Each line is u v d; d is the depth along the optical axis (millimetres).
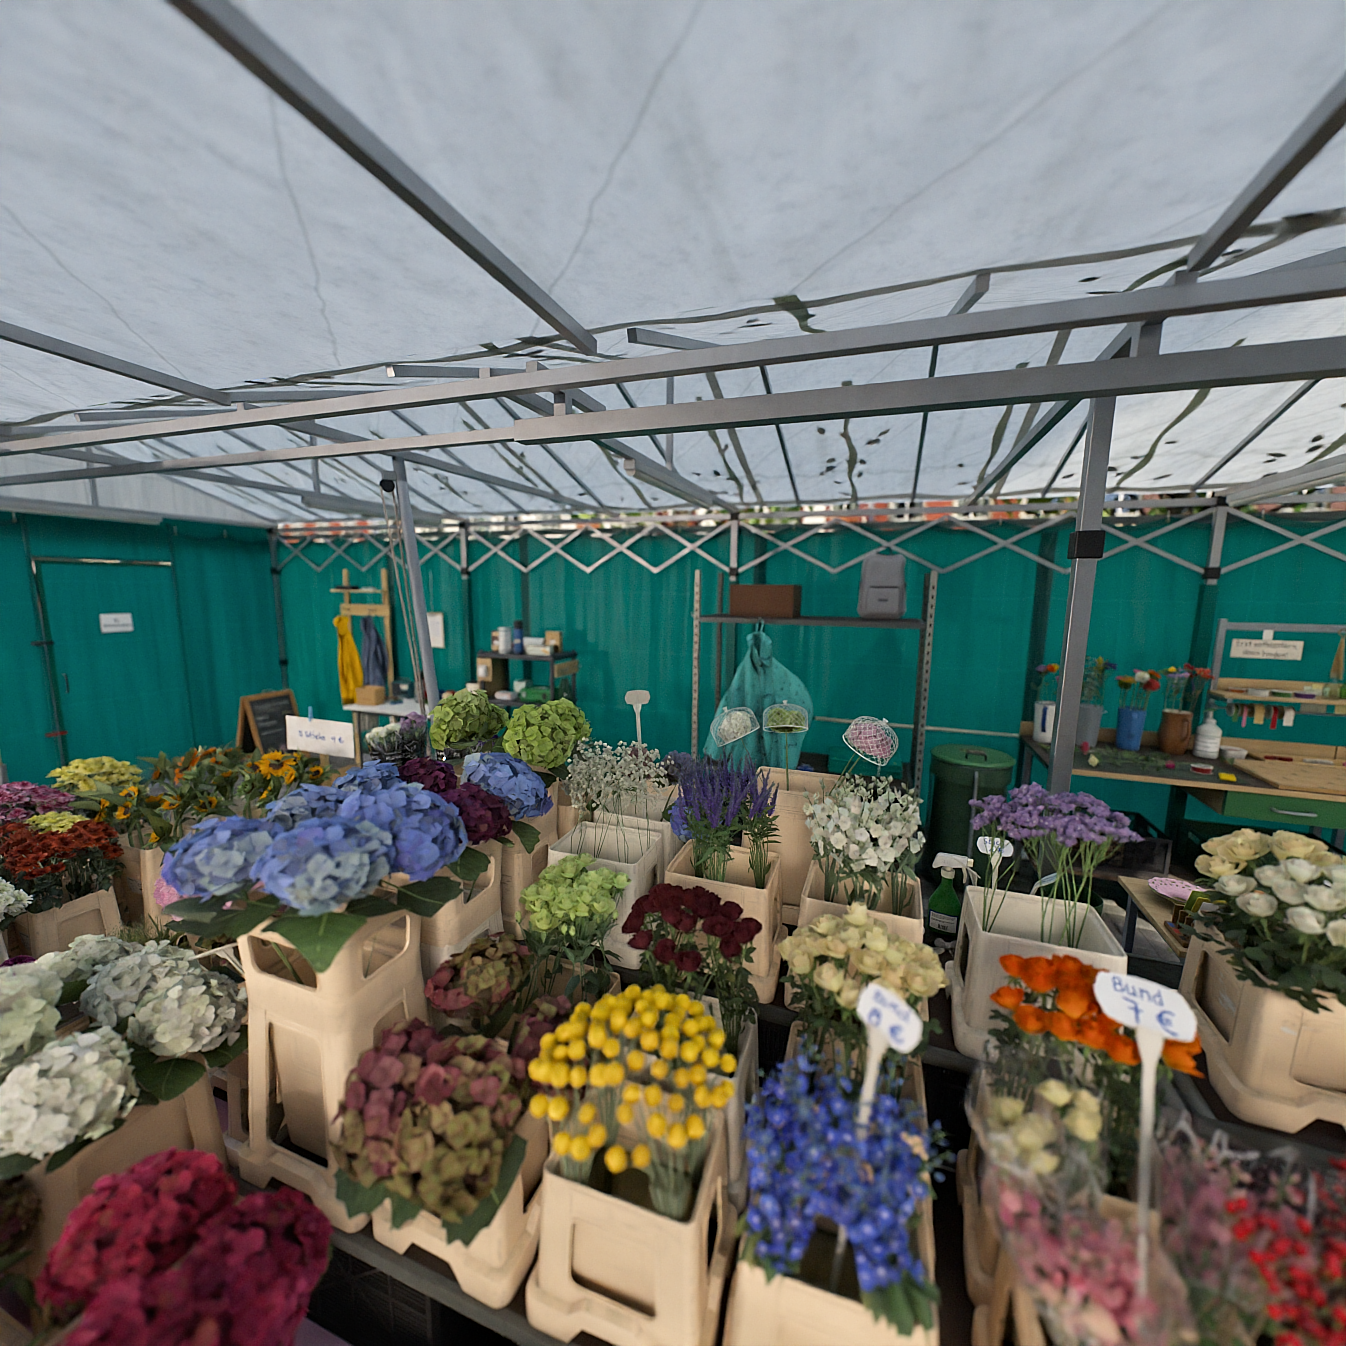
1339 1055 1002
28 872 1899
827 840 1326
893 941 1062
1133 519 3570
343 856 934
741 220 955
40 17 638
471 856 1230
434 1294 970
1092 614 3613
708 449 3560
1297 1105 1005
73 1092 933
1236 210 880
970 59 661
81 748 4607
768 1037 1325
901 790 3241
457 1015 1082
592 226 982
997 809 1201
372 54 678
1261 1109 1020
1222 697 3113
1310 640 3286
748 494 4110
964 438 3149
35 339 1432
